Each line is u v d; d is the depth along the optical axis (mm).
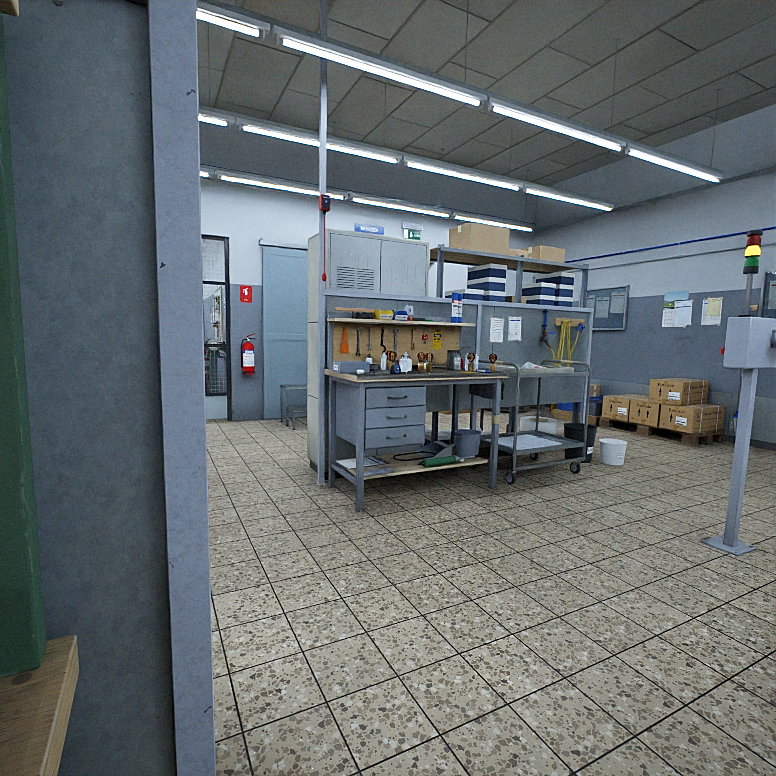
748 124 4932
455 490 3352
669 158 4221
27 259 385
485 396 3576
